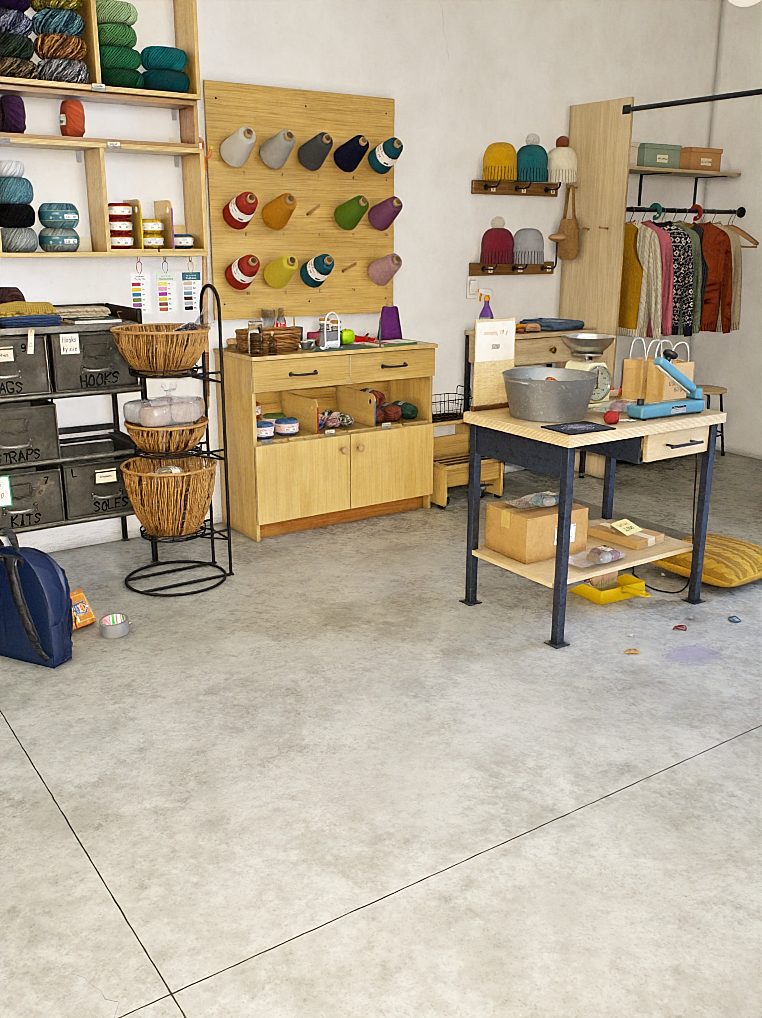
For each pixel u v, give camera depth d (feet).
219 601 11.954
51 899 6.576
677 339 20.507
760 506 16.291
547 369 11.466
